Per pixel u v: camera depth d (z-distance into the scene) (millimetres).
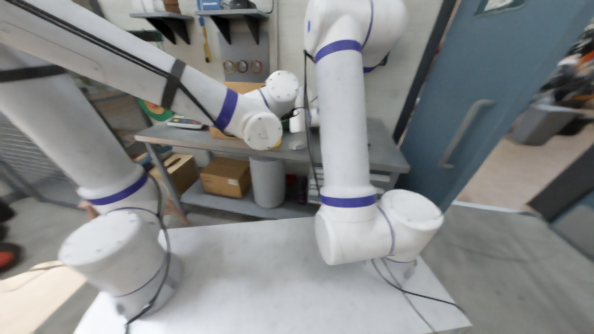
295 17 1272
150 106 1781
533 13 623
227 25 1365
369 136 1263
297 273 631
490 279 1318
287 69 1471
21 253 1394
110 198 498
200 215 1807
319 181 1137
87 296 1221
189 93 331
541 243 1562
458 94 940
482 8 863
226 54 1494
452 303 553
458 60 983
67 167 439
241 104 394
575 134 3394
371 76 1367
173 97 330
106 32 270
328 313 537
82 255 393
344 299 567
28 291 1245
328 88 476
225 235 757
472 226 1707
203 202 1670
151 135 1265
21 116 362
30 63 344
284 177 1533
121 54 269
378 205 539
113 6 1502
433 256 1462
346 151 469
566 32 527
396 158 1016
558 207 1689
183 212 1781
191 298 568
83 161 441
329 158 497
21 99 349
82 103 424
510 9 712
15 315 1134
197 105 347
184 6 1387
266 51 1415
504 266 1397
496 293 1244
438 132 1062
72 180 1517
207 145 1168
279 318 527
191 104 348
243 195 1731
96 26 264
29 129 379
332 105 473
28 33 236
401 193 562
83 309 1161
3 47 317
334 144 481
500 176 2368
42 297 1215
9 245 1335
